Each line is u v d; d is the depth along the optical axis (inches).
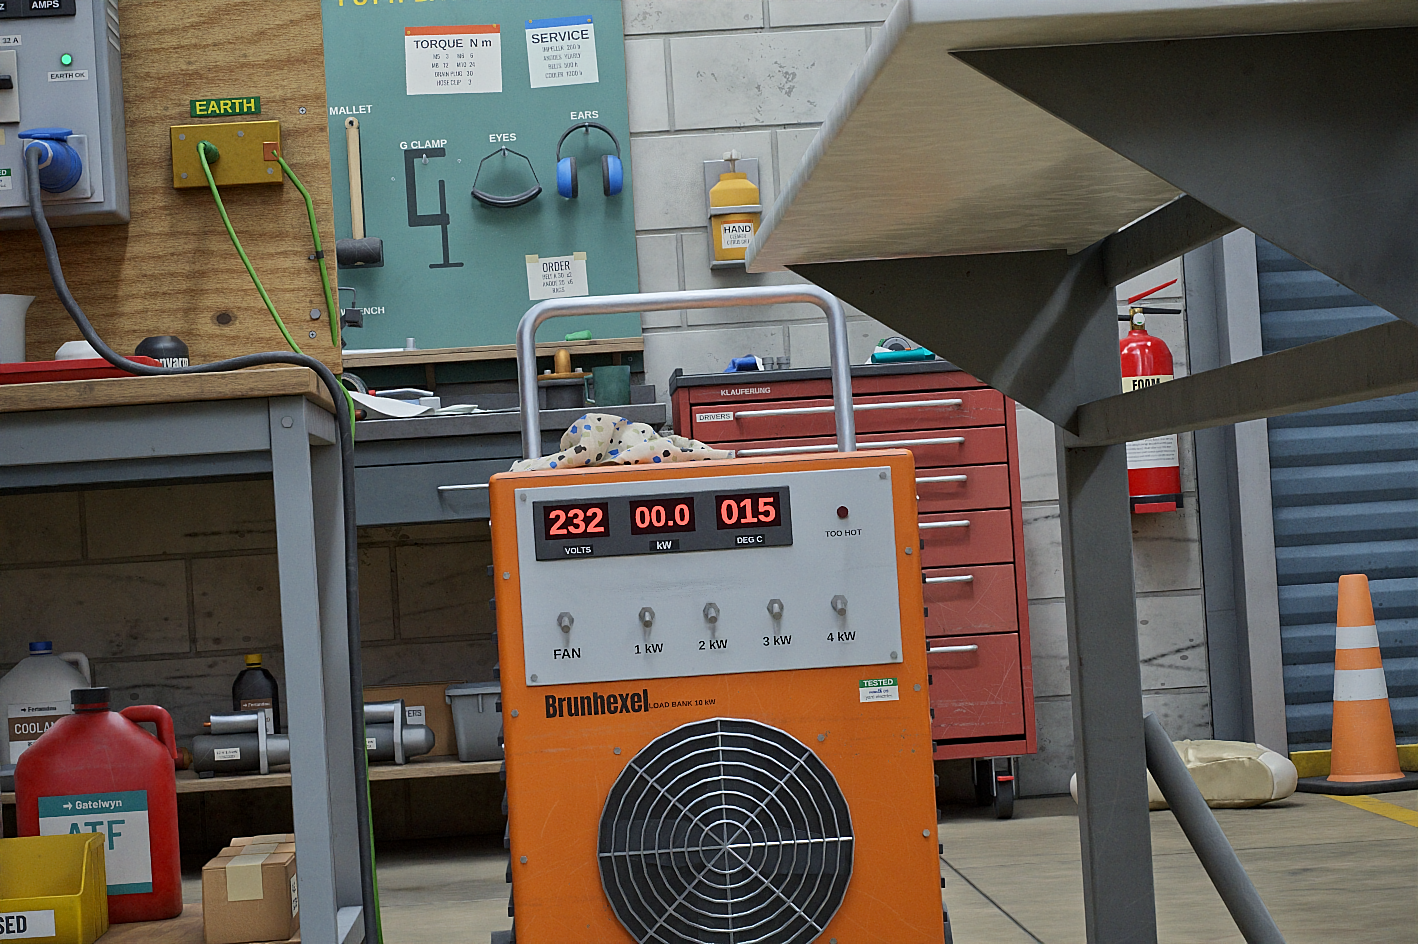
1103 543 82.14
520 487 151.17
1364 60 45.11
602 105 288.01
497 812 287.29
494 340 287.21
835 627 151.55
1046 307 79.73
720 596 151.33
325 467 169.12
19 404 145.82
